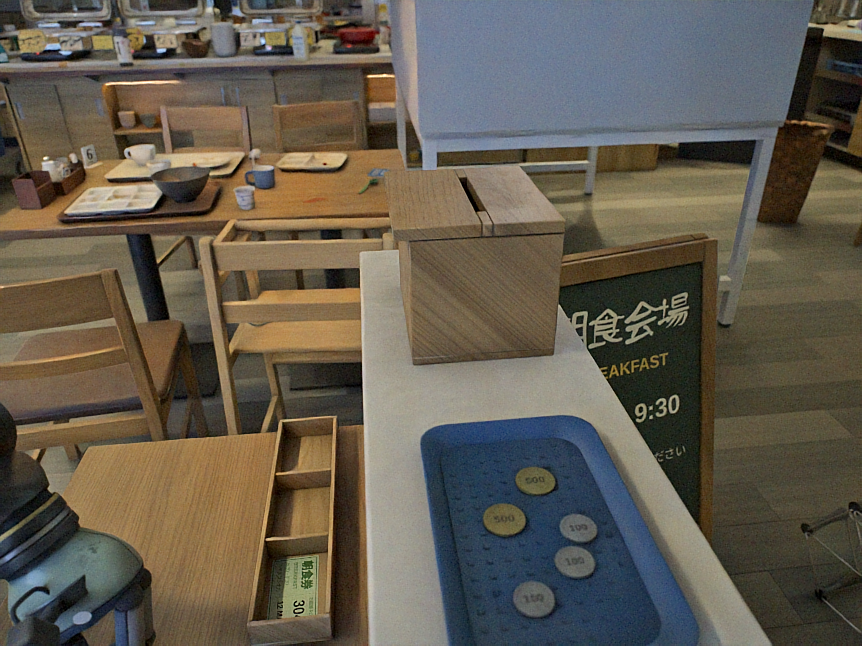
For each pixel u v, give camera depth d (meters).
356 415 2.211
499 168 0.671
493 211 0.552
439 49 2.064
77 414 1.537
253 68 3.980
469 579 0.372
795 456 2.001
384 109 4.463
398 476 0.453
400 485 0.445
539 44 2.090
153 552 0.728
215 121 2.993
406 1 2.363
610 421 0.506
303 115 3.008
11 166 5.152
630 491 0.438
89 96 4.209
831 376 2.388
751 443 2.058
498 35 2.064
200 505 0.792
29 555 0.431
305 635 0.622
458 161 4.667
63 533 0.447
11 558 0.431
